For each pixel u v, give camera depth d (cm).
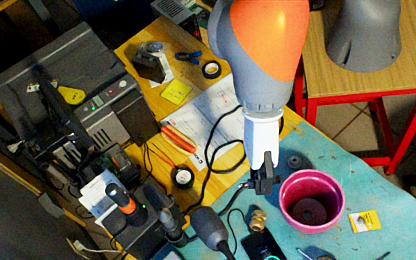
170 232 87.1
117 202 80.6
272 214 101.5
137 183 108.2
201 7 169.5
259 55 61.5
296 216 99.0
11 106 109.8
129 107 104.1
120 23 256.8
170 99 124.6
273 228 99.7
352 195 100.4
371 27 118.4
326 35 141.4
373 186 100.6
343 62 133.7
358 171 102.9
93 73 114.2
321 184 94.6
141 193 94.8
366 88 127.9
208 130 117.5
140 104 105.9
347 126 199.7
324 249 95.2
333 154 106.7
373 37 121.2
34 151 89.7
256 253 96.5
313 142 109.5
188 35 137.9
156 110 124.3
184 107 123.1
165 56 134.9
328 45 135.9
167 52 135.7
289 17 58.4
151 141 119.0
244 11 60.1
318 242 96.2
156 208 92.2
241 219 102.3
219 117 119.1
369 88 127.7
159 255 101.3
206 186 108.7
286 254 96.1
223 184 108.2
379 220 96.3
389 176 183.7
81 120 103.3
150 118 112.5
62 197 195.4
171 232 87.3
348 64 130.8
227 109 120.0
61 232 149.1
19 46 171.3
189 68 130.5
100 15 260.0
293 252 96.0
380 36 121.1
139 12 236.5
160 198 93.3
